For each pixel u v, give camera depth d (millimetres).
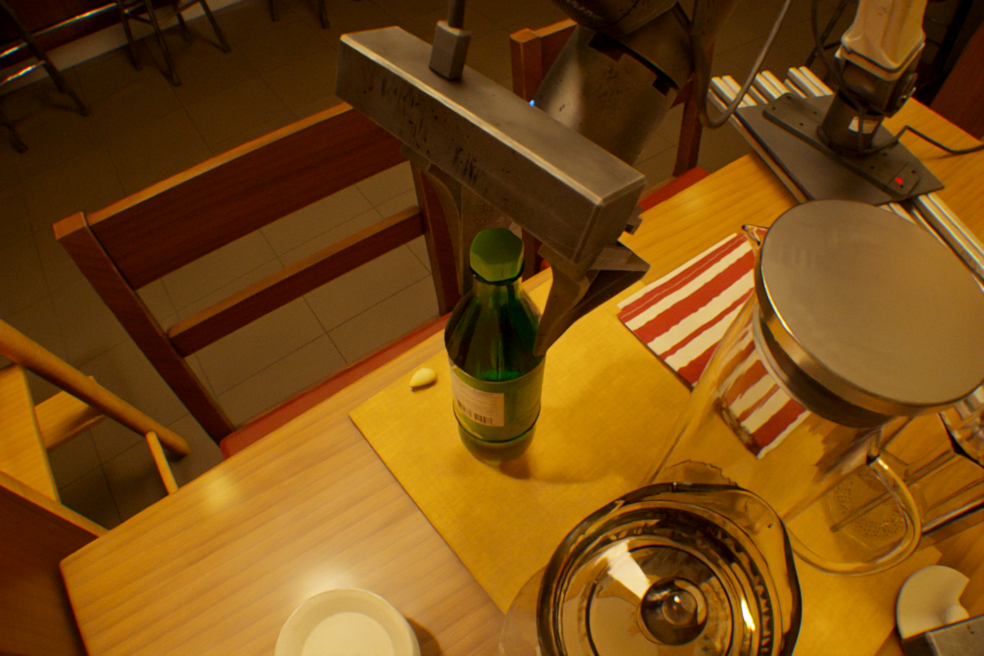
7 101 1998
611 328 554
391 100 207
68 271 1515
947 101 1393
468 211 306
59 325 1413
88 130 1877
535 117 198
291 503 460
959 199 684
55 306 1447
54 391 1305
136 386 1320
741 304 573
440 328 892
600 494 466
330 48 2138
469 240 325
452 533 447
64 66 2106
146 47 2185
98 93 2006
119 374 1336
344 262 763
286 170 625
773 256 224
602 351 540
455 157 200
